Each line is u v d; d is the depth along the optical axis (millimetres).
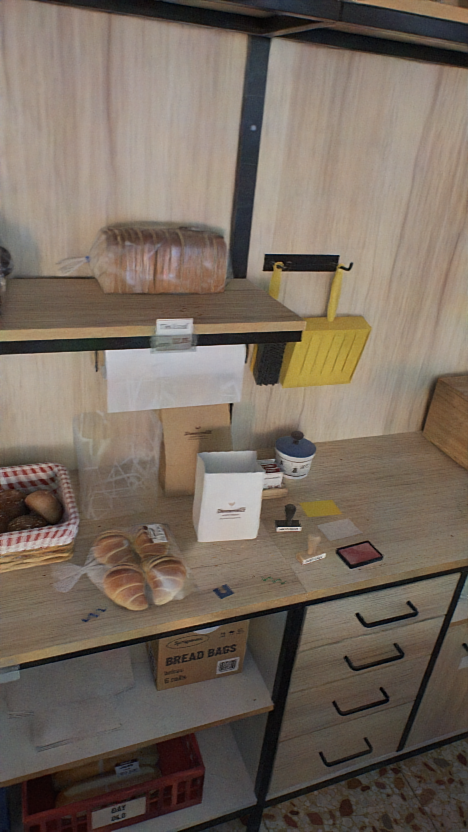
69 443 1360
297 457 1404
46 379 1268
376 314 1494
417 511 1372
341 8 836
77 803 1247
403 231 1407
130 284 1079
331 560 1189
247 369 1436
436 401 1643
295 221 1298
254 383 1463
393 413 1680
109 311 999
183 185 1177
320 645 1217
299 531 1262
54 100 1031
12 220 1098
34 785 1401
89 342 936
